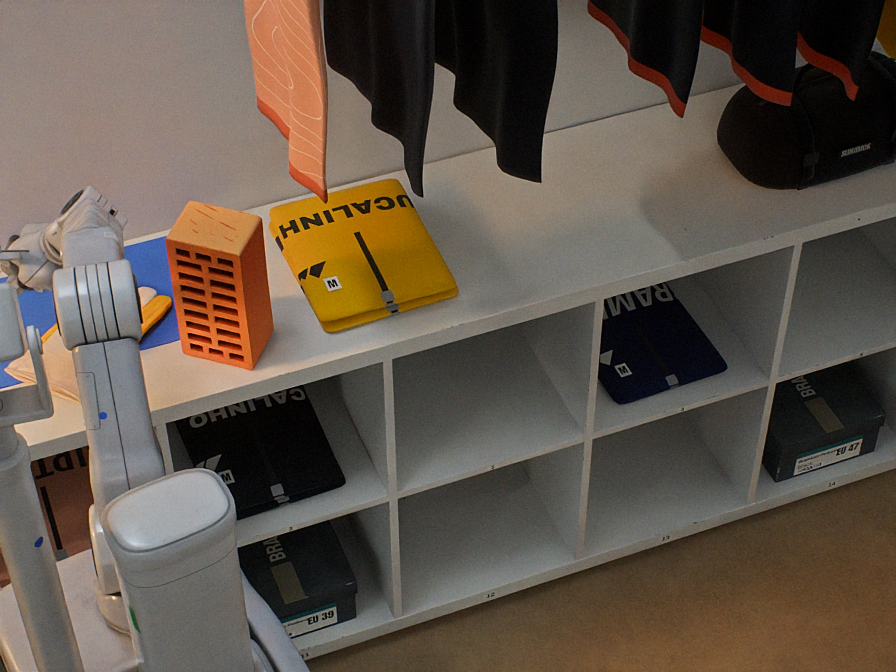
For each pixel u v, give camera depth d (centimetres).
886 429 361.1
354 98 292.0
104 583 212.4
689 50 242.7
